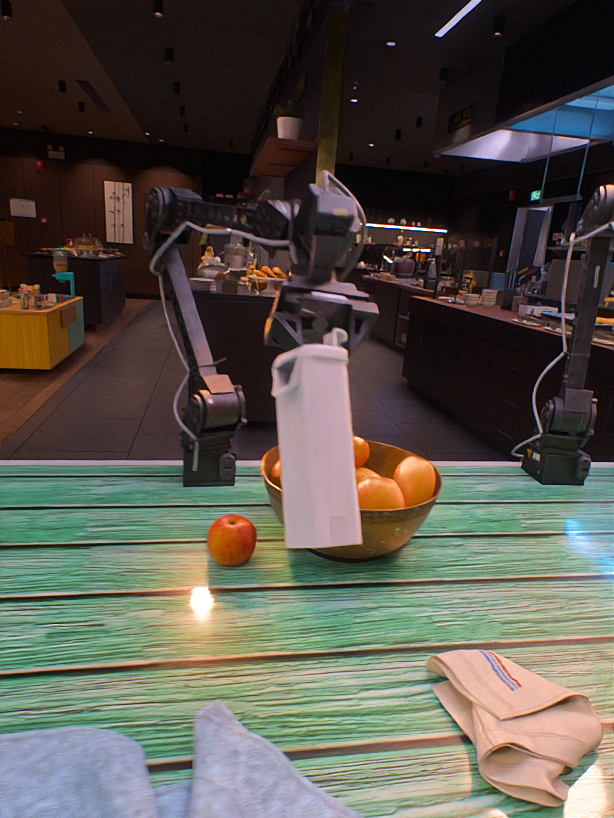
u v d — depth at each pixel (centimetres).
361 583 73.9
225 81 583.2
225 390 95.3
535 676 55.0
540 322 307.6
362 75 530.5
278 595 70.0
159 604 66.7
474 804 45.2
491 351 347.9
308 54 343.2
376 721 52.3
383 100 610.1
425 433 379.9
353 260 66.1
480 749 47.2
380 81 544.7
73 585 69.1
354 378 531.2
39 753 46.3
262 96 629.9
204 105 691.5
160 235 105.0
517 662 61.5
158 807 42.7
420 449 347.4
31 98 728.9
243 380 337.3
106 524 84.2
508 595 73.7
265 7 397.2
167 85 615.4
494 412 342.7
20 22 464.7
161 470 105.2
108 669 56.2
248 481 103.2
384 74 523.0
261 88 598.6
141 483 99.1
